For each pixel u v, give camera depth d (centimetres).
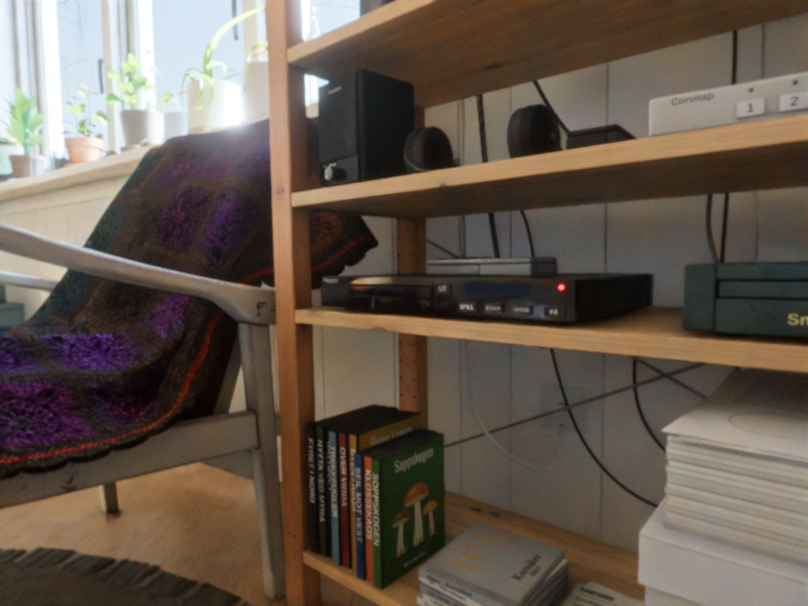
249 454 82.7
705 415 43.4
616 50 68.8
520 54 69.7
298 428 75.7
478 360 97.5
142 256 84.9
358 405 115.1
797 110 38.2
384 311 69.4
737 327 40.0
